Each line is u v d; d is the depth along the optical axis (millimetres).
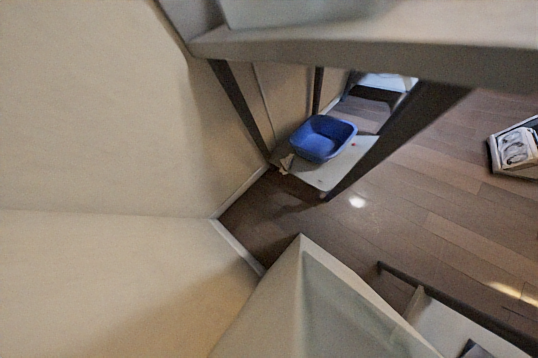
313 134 914
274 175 1070
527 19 88
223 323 349
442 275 595
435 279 594
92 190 352
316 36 148
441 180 795
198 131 487
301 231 832
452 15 113
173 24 266
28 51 183
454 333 344
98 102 270
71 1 183
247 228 910
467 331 340
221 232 844
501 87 96
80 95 246
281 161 855
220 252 655
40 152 250
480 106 980
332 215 839
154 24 258
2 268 192
